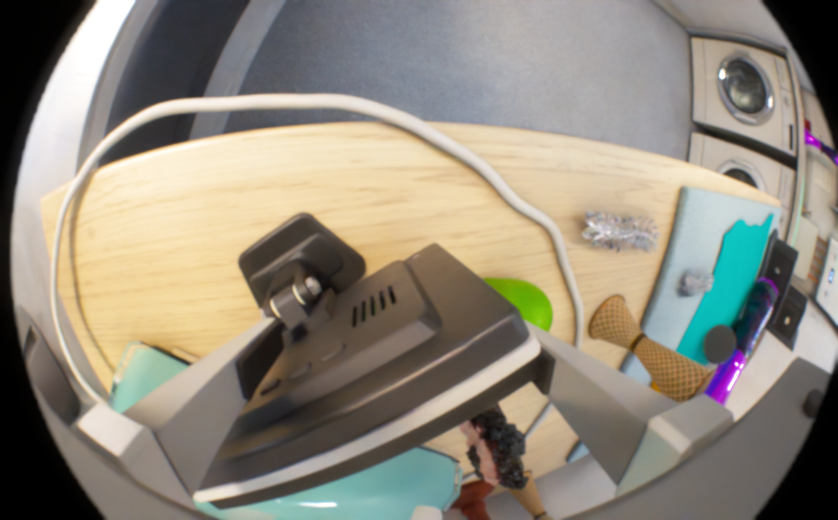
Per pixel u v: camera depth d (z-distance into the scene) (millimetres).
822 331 444
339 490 142
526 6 859
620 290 233
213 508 98
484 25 862
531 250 183
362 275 153
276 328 88
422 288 101
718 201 232
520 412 260
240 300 140
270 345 82
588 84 1062
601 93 1096
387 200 145
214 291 133
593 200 184
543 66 982
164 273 120
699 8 728
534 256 186
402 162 139
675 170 203
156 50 367
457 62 900
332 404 67
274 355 84
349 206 140
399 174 141
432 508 174
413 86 897
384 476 171
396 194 145
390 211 147
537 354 69
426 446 227
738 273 351
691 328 323
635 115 1196
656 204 209
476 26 858
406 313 81
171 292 125
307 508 123
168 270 120
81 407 198
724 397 337
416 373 65
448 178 149
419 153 140
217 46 465
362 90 857
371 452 69
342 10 722
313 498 128
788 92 498
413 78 886
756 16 337
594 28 957
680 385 150
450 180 150
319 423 63
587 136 1162
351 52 794
